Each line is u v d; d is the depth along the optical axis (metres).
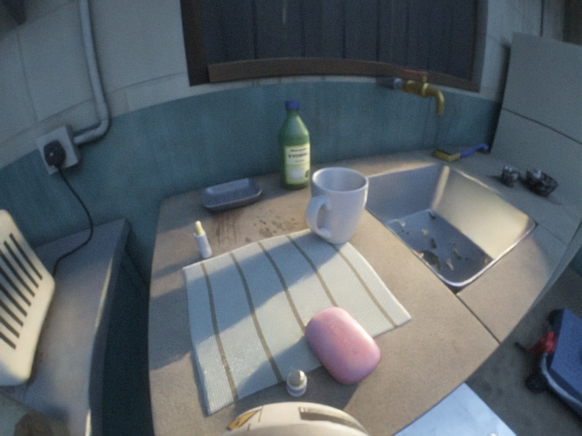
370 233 0.399
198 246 0.355
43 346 0.225
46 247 0.426
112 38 0.295
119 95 0.369
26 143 0.307
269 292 0.310
